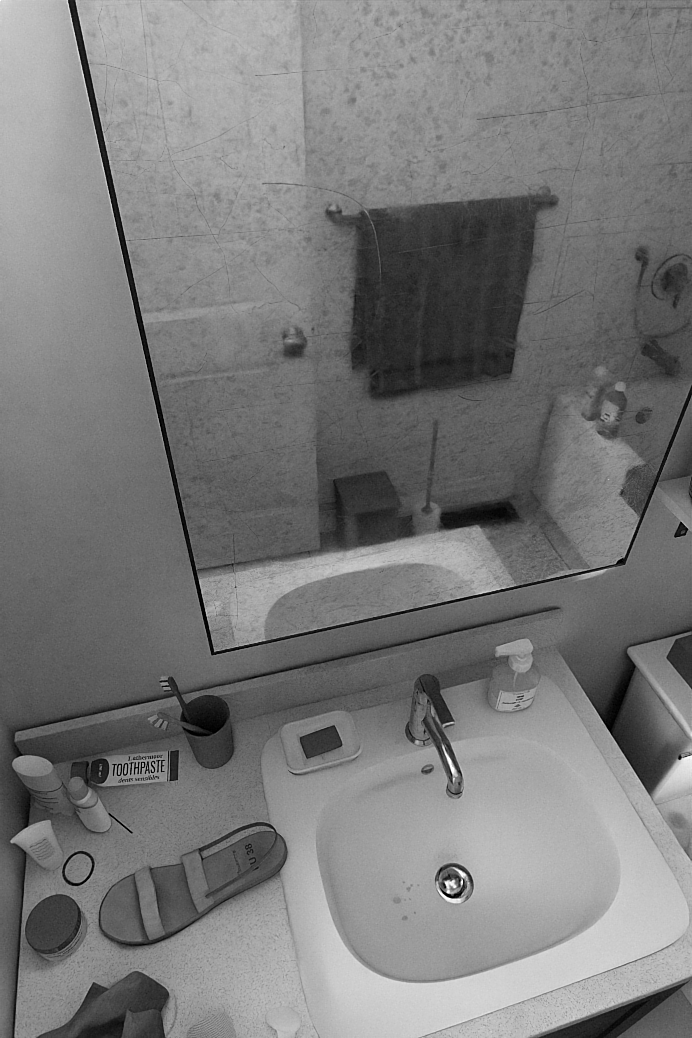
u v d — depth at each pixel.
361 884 1.021
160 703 1.037
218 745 1.000
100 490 0.776
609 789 1.004
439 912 1.013
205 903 0.867
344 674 1.102
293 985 0.827
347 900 0.983
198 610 0.951
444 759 0.946
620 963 0.834
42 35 0.497
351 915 0.968
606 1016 1.034
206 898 0.863
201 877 0.850
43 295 0.620
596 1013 0.810
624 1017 1.080
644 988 0.821
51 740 1.009
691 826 1.430
